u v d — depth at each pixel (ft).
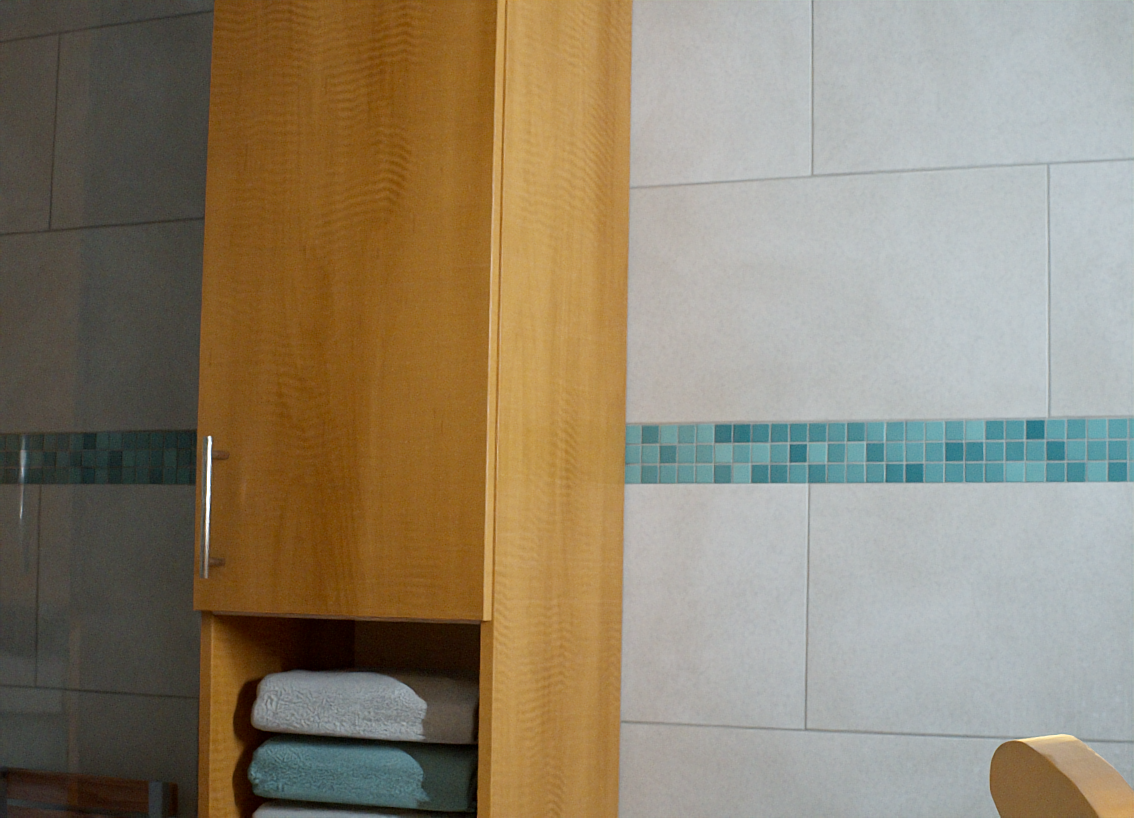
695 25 9.418
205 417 8.987
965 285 8.816
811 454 9.065
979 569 8.717
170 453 10.502
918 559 8.832
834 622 8.973
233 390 8.933
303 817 8.911
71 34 10.958
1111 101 8.589
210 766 8.955
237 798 9.115
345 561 8.644
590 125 9.173
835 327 9.053
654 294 9.425
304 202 8.838
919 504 8.845
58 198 10.919
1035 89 8.732
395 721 8.738
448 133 8.560
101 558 10.650
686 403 9.327
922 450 8.854
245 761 9.172
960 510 8.767
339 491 8.676
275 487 8.812
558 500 8.883
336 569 8.660
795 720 9.020
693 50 9.415
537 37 8.768
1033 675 8.589
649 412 9.401
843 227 9.064
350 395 8.681
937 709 8.755
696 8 9.421
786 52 9.223
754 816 9.071
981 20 8.849
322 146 8.817
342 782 8.813
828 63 9.136
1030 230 8.709
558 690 8.863
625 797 9.336
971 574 8.730
